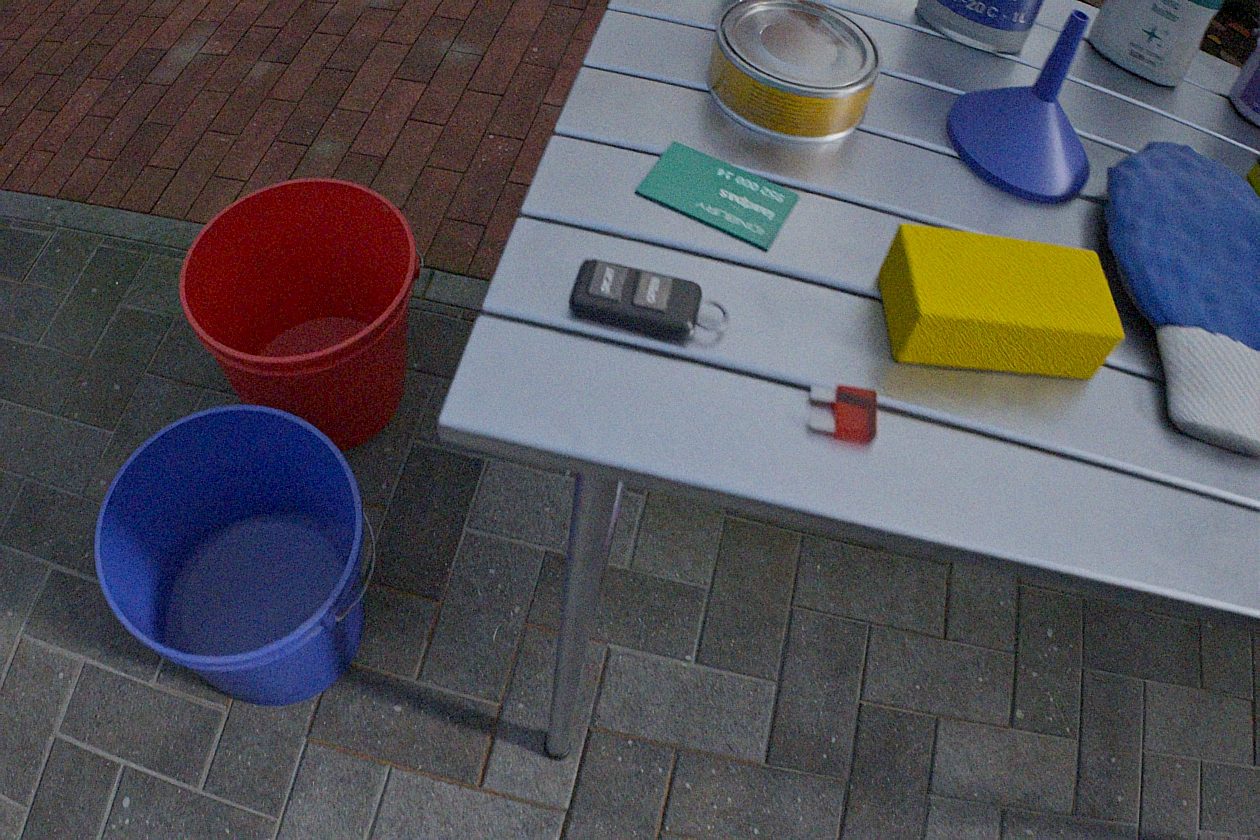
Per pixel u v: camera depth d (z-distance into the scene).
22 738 1.037
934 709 1.183
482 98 1.673
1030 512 0.493
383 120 1.624
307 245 1.274
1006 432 0.518
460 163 1.583
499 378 0.503
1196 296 0.547
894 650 1.220
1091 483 0.506
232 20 1.758
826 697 1.180
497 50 1.747
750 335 0.532
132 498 0.988
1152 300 0.550
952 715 1.181
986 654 1.226
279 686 1.019
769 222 0.574
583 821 1.078
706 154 0.600
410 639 1.169
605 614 1.211
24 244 1.427
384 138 1.600
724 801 1.105
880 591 1.261
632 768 1.115
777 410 0.509
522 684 1.156
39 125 1.575
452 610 1.195
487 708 1.136
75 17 1.757
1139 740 1.176
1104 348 0.514
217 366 1.341
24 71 1.659
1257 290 0.550
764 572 1.260
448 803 1.073
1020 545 0.482
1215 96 0.736
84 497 1.215
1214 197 0.587
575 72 1.731
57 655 1.099
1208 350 0.533
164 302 1.390
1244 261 0.557
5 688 1.066
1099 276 0.526
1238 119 0.723
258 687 1.003
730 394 0.511
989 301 0.504
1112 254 0.602
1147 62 0.709
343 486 1.026
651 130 0.610
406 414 1.329
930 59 0.690
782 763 1.133
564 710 0.940
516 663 1.170
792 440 0.501
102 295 1.386
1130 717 1.193
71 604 1.136
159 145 1.563
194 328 1.062
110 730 1.062
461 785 1.090
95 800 1.015
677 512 1.293
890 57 0.684
